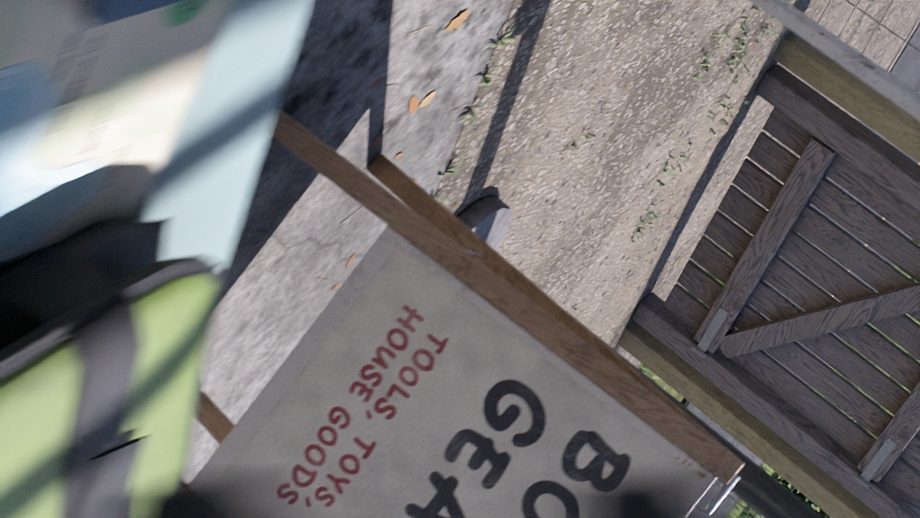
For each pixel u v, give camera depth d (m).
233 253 2.589
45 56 0.434
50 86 0.444
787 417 5.473
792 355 5.414
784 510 3.226
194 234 0.589
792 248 5.251
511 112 3.281
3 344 0.484
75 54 0.445
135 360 0.496
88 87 0.460
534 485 2.362
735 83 4.773
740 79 4.794
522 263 4.070
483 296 2.366
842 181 5.047
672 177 4.862
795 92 4.976
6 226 0.470
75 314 0.473
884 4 5.971
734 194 5.303
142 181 0.520
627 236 4.859
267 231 2.645
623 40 3.601
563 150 3.750
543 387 2.365
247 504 0.098
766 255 5.272
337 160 2.371
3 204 0.462
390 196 2.370
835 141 4.953
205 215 0.587
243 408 3.067
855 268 5.140
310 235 2.807
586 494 0.099
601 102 3.761
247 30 0.528
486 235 3.485
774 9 2.534
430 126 2.953
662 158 4.605
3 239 0.473
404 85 2.736
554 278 4.440
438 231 2.369
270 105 0.575
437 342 2.367
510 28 2.983
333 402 2.367
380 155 2.821
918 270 5.009
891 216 4.992
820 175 5.039
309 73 2.411
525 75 3.212
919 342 5.106
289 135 2.372
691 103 4.482
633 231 4.883
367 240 3.053
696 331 5.641
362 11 2.428
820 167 5.027
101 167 0.494
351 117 2.638
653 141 4.396
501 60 3.048
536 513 2.361
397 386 2.367
